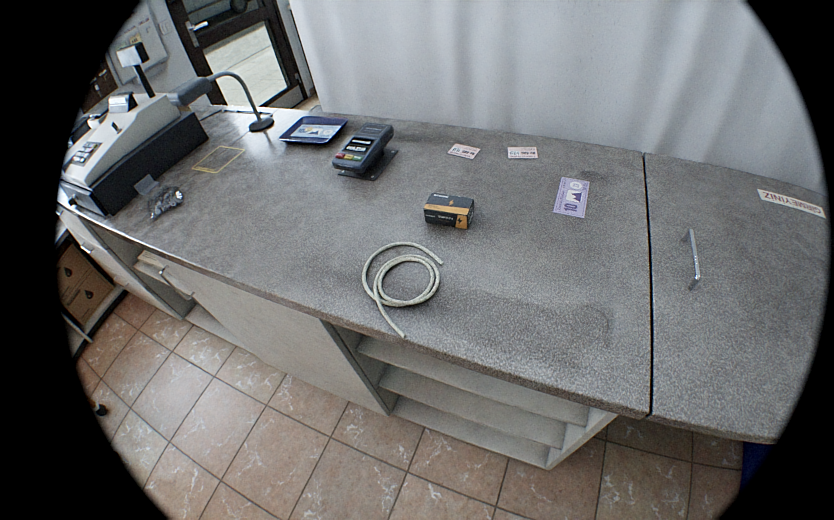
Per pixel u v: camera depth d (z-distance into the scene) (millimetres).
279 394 1398
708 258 596
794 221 638
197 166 964
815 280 532
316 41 1022
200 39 2245
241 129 1100
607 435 1198
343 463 1204
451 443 1232
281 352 1078
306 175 872
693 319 517
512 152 867
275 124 1096
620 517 1009
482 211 728
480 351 515
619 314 537
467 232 688
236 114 1193
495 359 505
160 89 2076
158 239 752
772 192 705
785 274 552
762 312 509
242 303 825
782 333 478
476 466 1171
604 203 717
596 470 1122
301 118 1066
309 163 910
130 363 1518
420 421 1204
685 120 808
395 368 1080
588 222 682
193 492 1123
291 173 885
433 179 818
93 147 820
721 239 624
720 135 792
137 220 813
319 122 1056
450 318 557
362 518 1076
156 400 1386
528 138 911
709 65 695
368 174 846
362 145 826
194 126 1020
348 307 587
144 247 766
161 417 1331
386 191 800
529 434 917
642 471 1098
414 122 1018
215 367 1495
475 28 844
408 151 911
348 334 804
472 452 1205
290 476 1176
